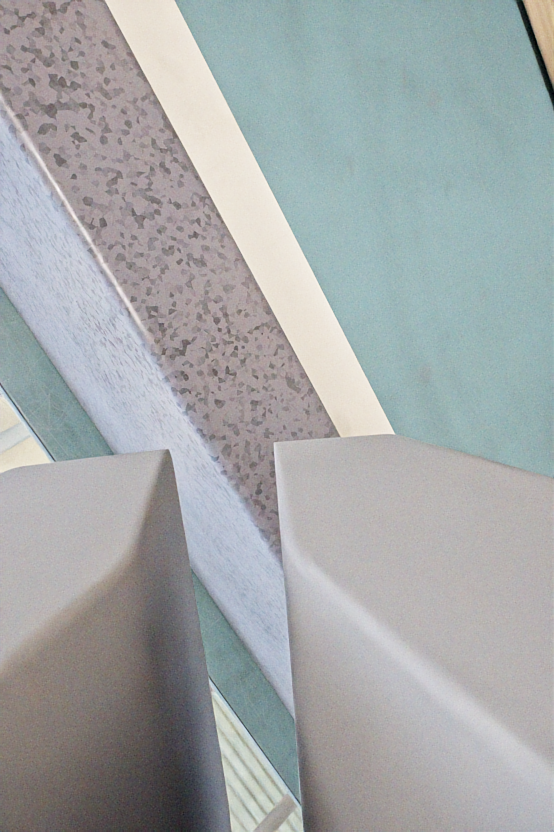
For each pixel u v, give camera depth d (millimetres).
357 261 216
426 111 238
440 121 242
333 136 212
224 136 188
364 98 220
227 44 190
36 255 174
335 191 212
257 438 158
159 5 177
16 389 262
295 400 165
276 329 163
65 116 134
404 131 231
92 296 153
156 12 177
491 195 258
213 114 186
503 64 265
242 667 319
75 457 275
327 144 210
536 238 275
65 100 134
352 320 214
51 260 164
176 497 53
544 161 279
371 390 219
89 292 153
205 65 185
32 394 266
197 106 183
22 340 264
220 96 188
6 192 160
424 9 238
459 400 244
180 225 148
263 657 285
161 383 150
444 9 245
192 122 182
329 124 211
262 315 160
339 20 215
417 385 231
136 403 184
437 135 241
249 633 276
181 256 148
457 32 249
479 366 251
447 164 243
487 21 259
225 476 155
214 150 186
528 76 274
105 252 138
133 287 141
